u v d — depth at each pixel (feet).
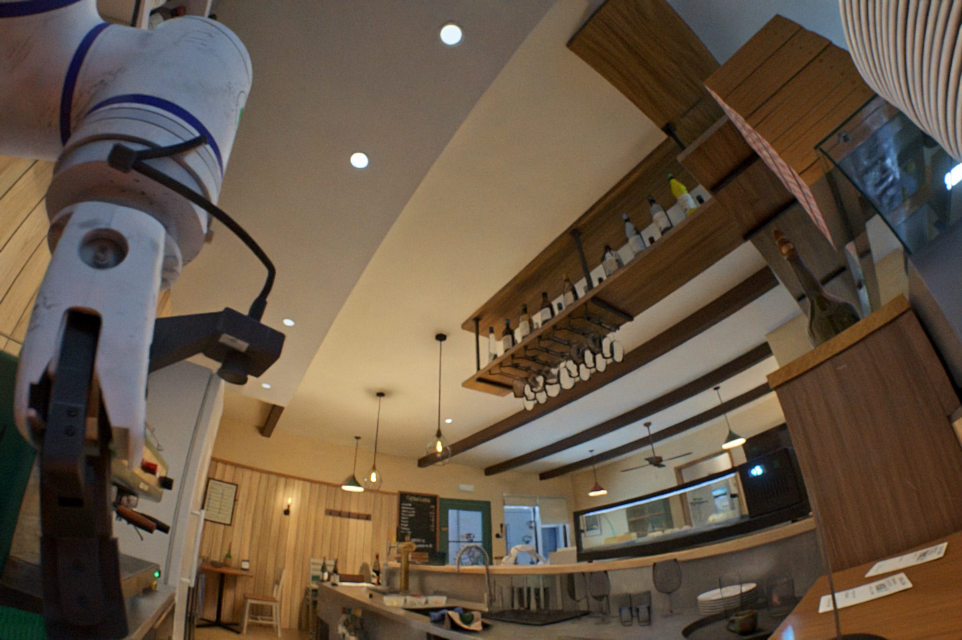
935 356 1.126
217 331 0.521
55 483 0.220
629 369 10.546
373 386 12.048
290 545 13.760
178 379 4.738
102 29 0.427
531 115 5.052
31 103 0.368
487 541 19.042
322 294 7.138
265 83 3.824
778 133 2.177
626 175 5.813
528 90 4.742
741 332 10.063
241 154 4.580
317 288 6.988
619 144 5.391
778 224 4.453
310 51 3.591
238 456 14.580
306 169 4.896
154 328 0.457
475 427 15.408
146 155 0.410
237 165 4.714
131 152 0.384
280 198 5.260
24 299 2.049
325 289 7.019
